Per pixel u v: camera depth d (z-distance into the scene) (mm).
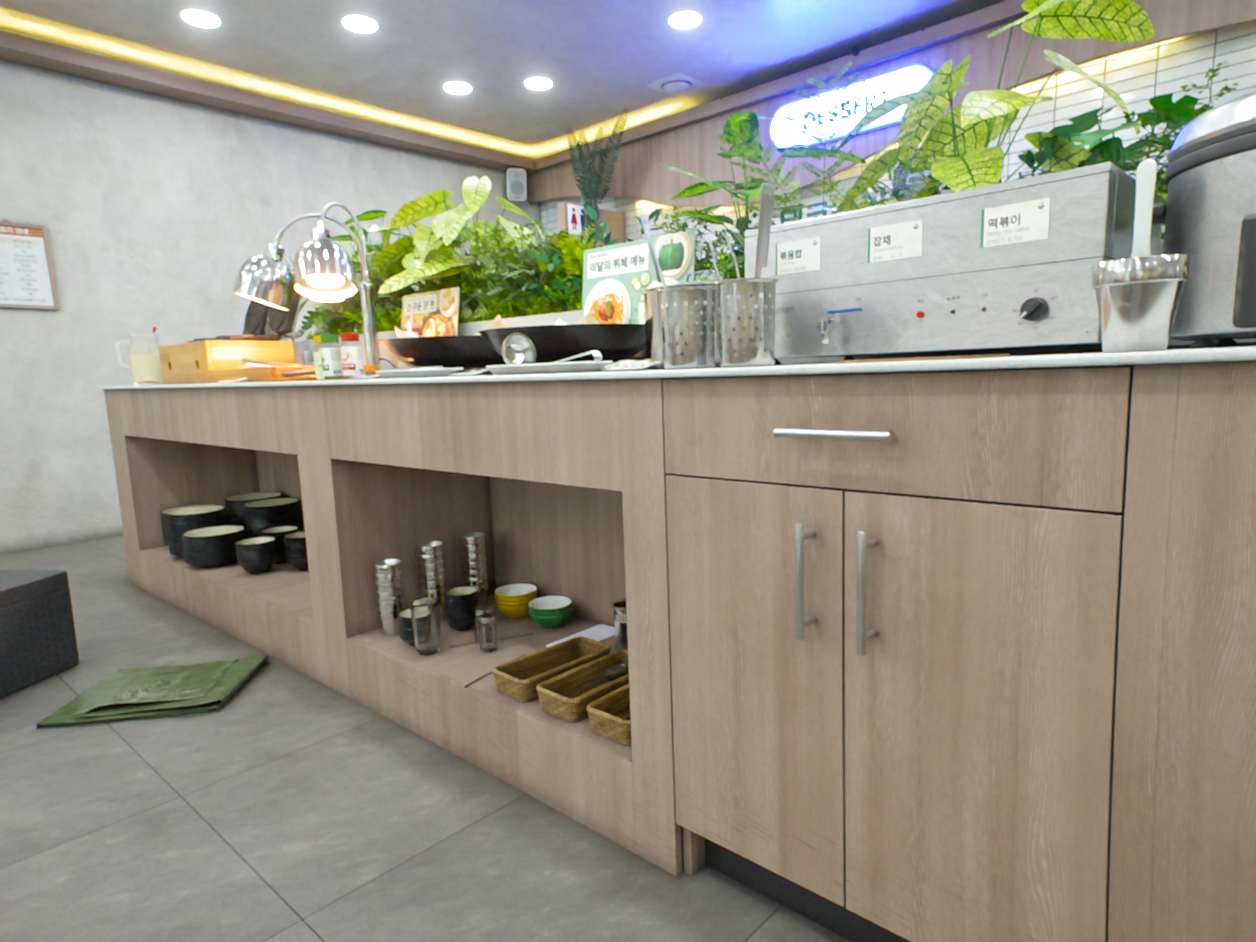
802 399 1083
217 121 4971
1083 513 864
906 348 1247
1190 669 818
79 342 4525
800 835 1184
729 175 5359
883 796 1079
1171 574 817
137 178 4679
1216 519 788
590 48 4577
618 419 1334
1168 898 862
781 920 1269
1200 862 839
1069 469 867
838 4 4157
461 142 6277
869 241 1266
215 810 1660
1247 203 928
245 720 2087
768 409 1123
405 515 2274
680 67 4909
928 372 959
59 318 4452
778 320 1401
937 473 967
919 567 999
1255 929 823
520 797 1653
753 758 1227
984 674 961
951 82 1678
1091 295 1067
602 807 1498
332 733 1987
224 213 5031
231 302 5094
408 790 1700
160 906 1371
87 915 1361
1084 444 854
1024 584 915
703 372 1171
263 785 1750
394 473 2238
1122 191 1094
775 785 1204
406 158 5933
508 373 1560
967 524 950
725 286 1154
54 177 4400
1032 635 917
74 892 1423
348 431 2005
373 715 2080
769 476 1137
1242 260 907
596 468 1388
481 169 6434
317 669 2325
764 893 1326
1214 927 841
